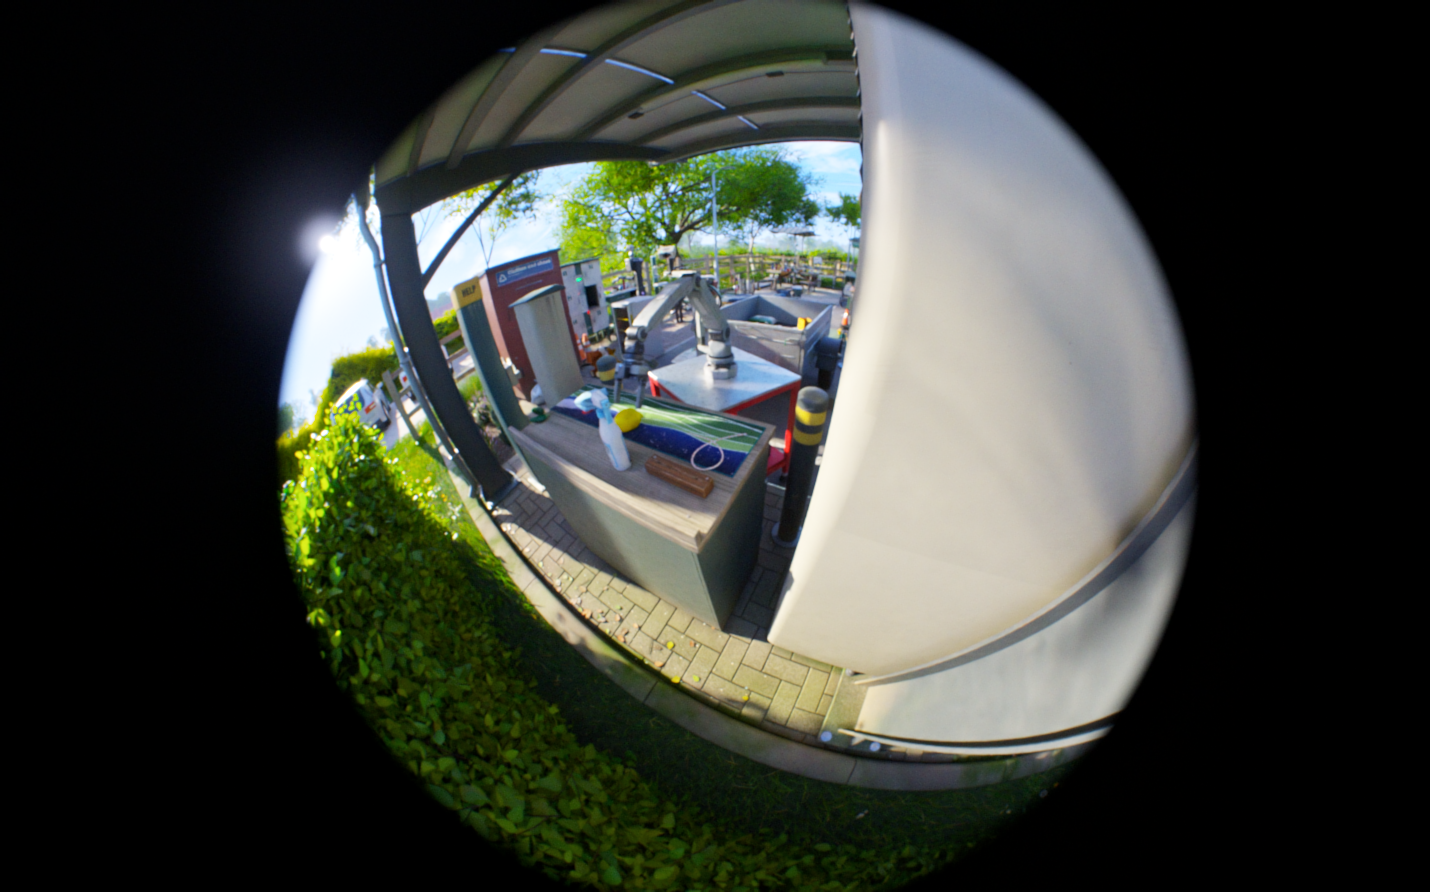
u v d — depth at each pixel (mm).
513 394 1368
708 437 811
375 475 526
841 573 419
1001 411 167
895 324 181
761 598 1226
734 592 1079
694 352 3382
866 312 197
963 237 111
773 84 726
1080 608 144
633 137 1418
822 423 966
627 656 979
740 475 692
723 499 634
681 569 701
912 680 565
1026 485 182
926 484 250
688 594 863
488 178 671
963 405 186
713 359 1259
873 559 361
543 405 2774
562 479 766
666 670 944
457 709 245
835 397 2498
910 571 340
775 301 3280
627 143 1477
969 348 158
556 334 1105
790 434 1542
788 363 2182
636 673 850
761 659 992
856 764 517
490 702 376
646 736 648
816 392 915
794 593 552
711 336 1213
